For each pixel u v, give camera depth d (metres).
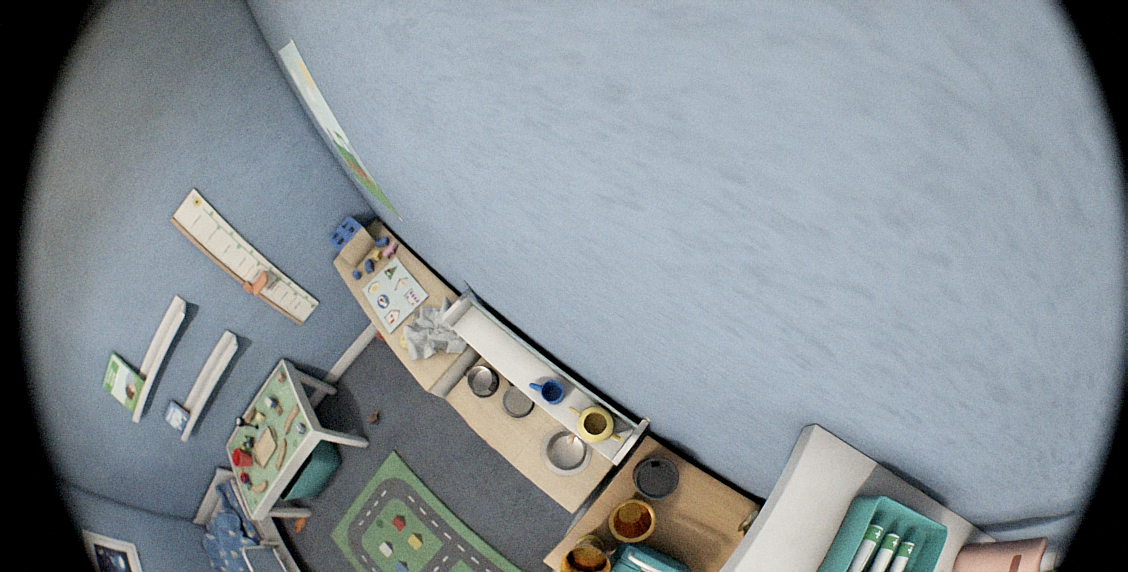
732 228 0.136
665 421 0.529
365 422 1.478
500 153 0.221
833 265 0.107
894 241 0.078
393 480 1.300
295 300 1.198
